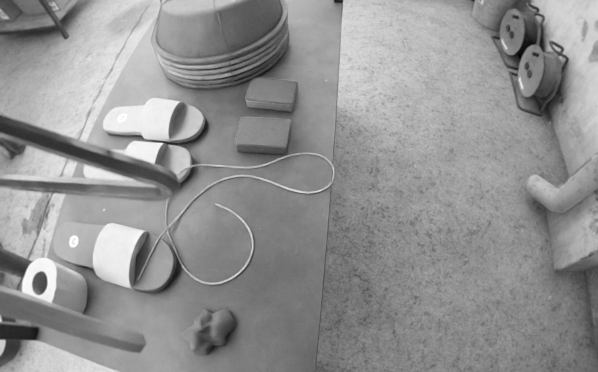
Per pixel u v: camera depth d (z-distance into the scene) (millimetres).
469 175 1222
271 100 676
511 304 995
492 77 1473
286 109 692
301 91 726
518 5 1564
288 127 645
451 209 1161
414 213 1156
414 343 960
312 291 538
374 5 1720
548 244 1086
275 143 629
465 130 1318
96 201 612
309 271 553
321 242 575
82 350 477
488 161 1251
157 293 534
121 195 163
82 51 1643
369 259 1087
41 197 1197
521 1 1523
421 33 1607
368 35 1585
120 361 475
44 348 914
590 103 1053
